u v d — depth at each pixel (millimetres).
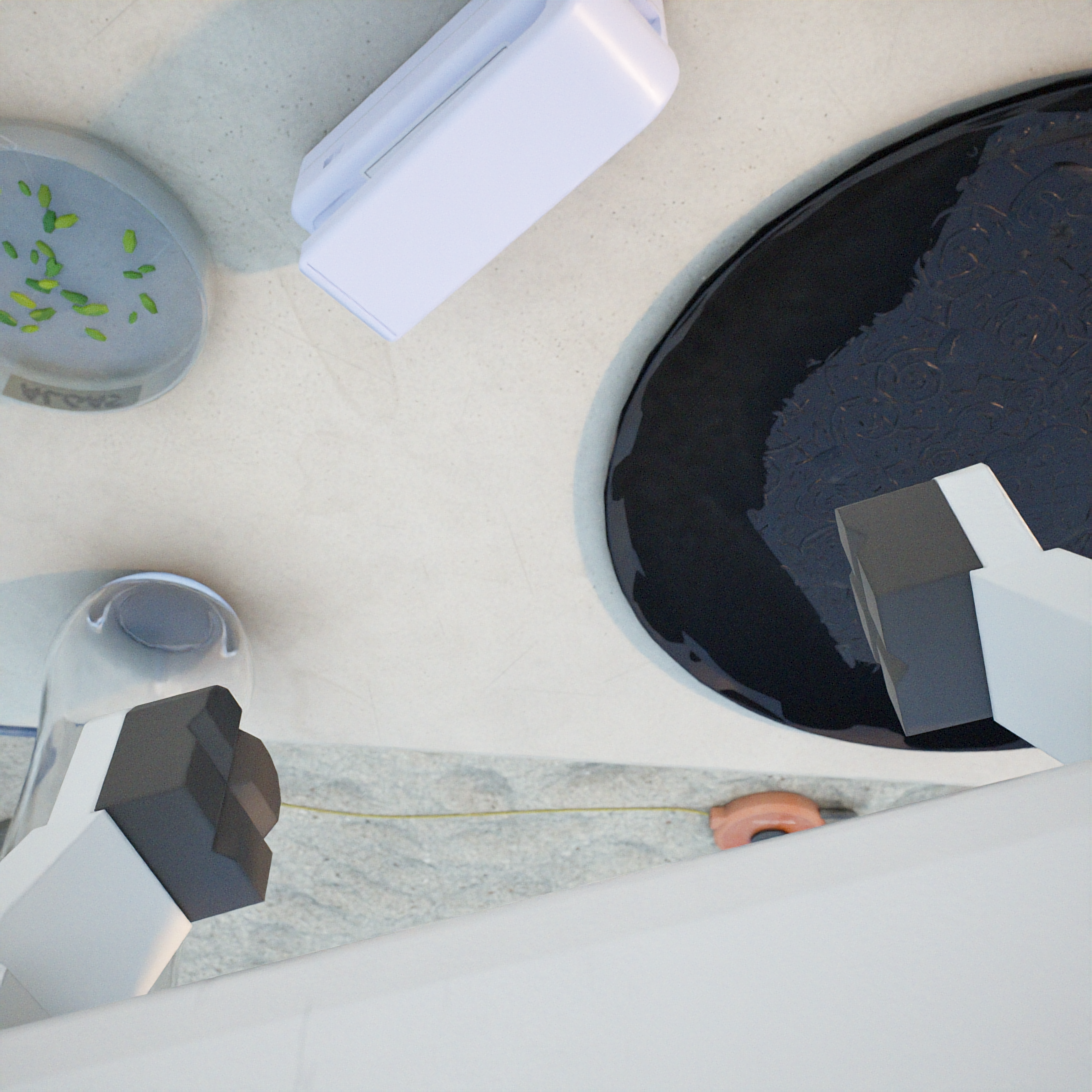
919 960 72
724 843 1975
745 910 78
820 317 375
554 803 1959
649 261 364
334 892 2173
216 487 431
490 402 403
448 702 520
